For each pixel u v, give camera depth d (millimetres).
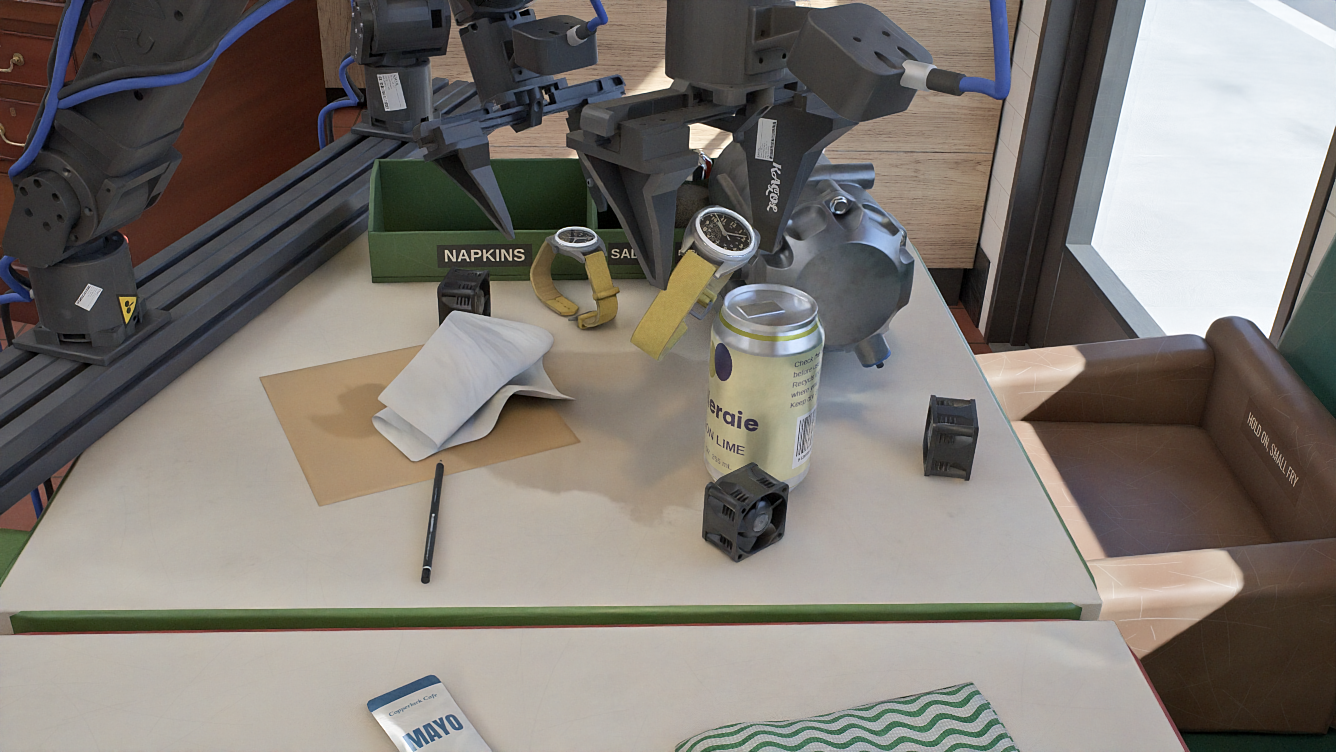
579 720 615
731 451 755
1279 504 1076
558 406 862
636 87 2378
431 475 786
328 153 1142
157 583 690
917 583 714
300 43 2741
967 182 2513
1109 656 668
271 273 965
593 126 551
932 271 2640
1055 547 747
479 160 898
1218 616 939
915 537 750
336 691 626
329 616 677
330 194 1073
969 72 2400
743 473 729
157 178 785
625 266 1029
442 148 889
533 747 599
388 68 1153
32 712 607
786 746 582
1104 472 1154
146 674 631
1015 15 2350
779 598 698
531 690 631
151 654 643
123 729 599
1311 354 1173
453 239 1000
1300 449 1047
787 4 575
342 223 1067
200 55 681
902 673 651
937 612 698
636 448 821
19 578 690
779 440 746
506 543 731
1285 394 1098
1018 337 2519
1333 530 989
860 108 529
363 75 3539
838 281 809
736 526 707
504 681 636
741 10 564
